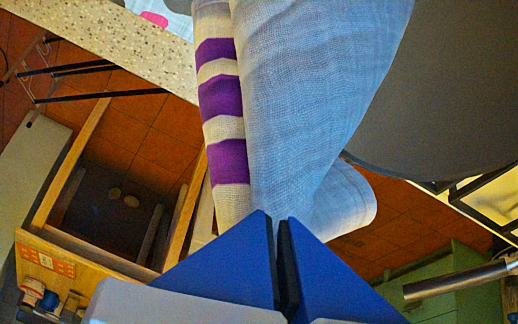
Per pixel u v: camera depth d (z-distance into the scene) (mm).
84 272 1340
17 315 2737
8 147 1728
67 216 2724
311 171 105
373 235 2218
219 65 146
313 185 105
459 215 1953
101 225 2717
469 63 310
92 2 350
